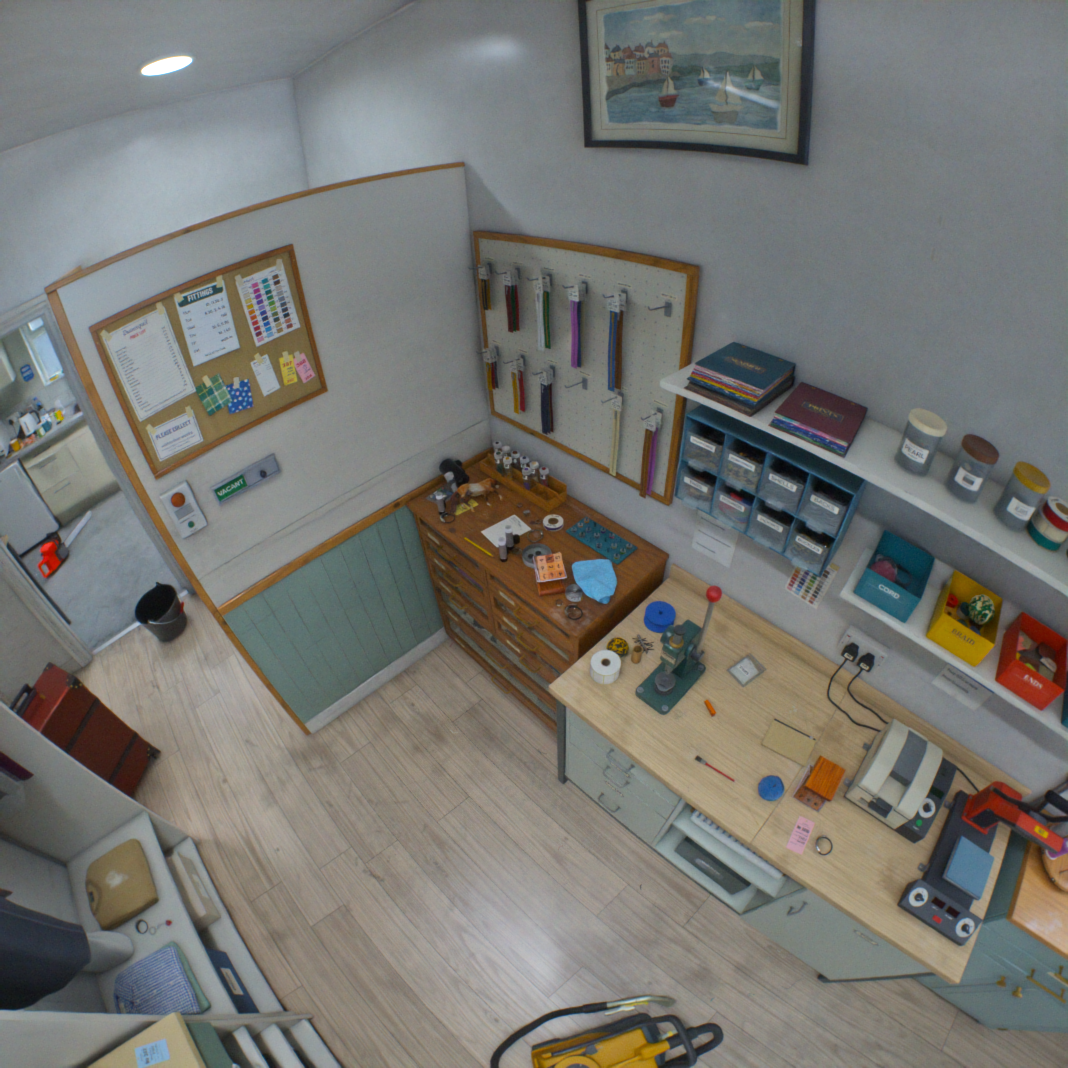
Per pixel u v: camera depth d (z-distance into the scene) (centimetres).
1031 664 76.2
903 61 51.9
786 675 143.0
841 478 98.7
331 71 163.5
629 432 157.3
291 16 103.3
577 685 147.4
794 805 111.9
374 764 212.8
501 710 233.7
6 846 97.9
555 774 207.9
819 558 113.7
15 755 99.8
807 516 107.6
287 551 173.6
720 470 121.1
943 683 108.3
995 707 96.4
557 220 134.8
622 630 161.6
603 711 140.3
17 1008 51.1
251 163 201.4
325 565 188.8
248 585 166.9
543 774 208.2
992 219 56.9
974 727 103.7
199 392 124.8
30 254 143.6
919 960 73.1
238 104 177.3
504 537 183.6
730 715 135.3
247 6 85.9
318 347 147.3
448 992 136.5
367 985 136.7
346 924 155.7
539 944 151.5
